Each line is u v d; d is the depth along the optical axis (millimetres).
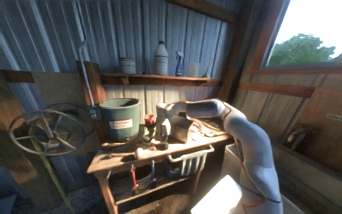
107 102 777
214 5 912
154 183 709
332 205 573
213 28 1027
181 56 858
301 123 740
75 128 716
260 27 991
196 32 981
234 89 1225
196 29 970
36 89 725
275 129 930
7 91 633
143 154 655
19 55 639
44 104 771
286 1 808
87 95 705
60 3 622
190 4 841
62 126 644
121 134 723
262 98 1012
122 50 822
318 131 670
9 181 892
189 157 707
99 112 747
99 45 759
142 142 772
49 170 713
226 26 1069
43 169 825
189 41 992
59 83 715
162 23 851
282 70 800
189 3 836
